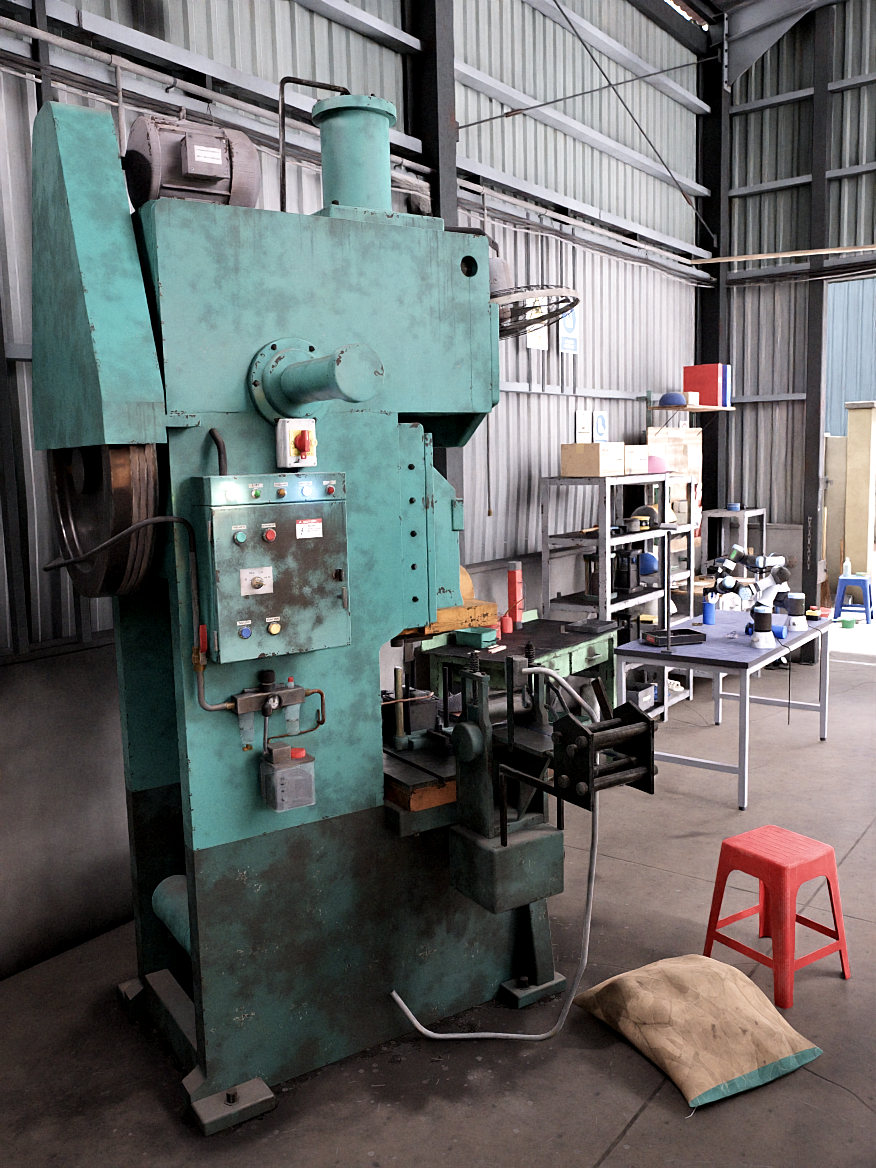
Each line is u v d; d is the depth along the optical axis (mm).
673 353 7965
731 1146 2561
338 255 2722
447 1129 2655
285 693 2696
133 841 3182
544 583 6030
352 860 2932
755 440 8330
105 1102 2805
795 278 7969
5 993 3400
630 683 6618
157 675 3155
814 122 7647
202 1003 2714
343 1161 2544
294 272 2657
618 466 6011
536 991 3250
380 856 2985
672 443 7452
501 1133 2633
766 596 5241
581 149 6619
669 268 7459
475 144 5650
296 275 2661
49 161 2552
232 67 4211
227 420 2594
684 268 7784
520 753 2859
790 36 7784
